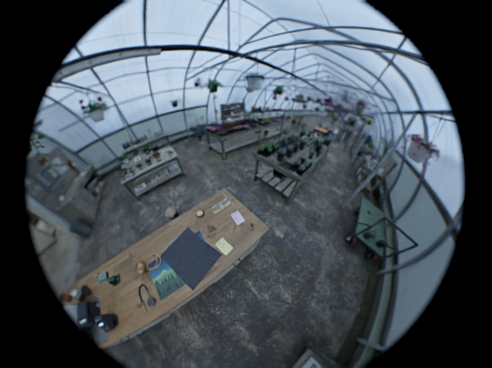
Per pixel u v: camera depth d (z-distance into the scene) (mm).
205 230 951
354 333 495
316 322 762
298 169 1700
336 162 3667
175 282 604
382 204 1988
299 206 2203
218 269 716
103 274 385
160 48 599
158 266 666
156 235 862
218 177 2846
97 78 842
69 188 1215
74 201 1096
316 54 2110
